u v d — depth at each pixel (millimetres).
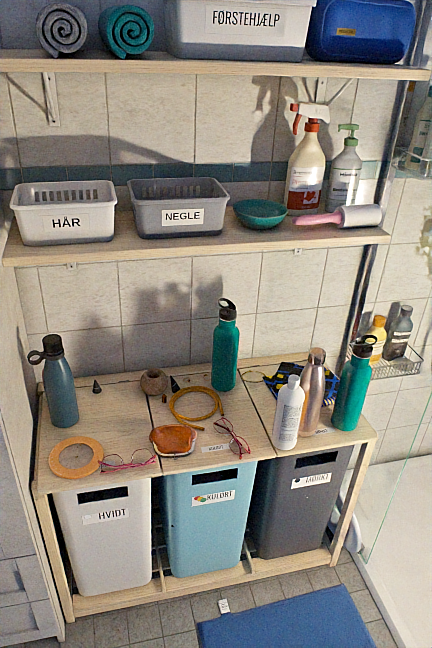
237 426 1295
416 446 2042
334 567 1645
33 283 1251
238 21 857
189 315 1417
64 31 777
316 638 1444
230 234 1100
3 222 1126
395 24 949
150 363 1477
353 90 1178
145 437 1248
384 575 1616
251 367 1514
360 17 926
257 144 1195
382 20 939
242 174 1227
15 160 1083
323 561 1618
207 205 1037
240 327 1484
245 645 1421
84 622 1460
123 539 1336
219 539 1448
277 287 1438
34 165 1099
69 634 1429
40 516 1169
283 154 1224
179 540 1403
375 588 1567
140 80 1057
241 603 1531
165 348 1460
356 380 1193
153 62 830
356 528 1528
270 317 1491
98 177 1147
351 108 1201
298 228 1149
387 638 1455
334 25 923
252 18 859
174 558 1463
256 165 1223
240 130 1167
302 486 1392
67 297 1295
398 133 1238
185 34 850
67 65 802
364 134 1245
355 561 1661
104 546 1334
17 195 1021
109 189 1102
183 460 1190
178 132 1135
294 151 1148
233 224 1153
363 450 1345
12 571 1148
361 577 1618
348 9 914
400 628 1462
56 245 1012
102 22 849
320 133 1217
